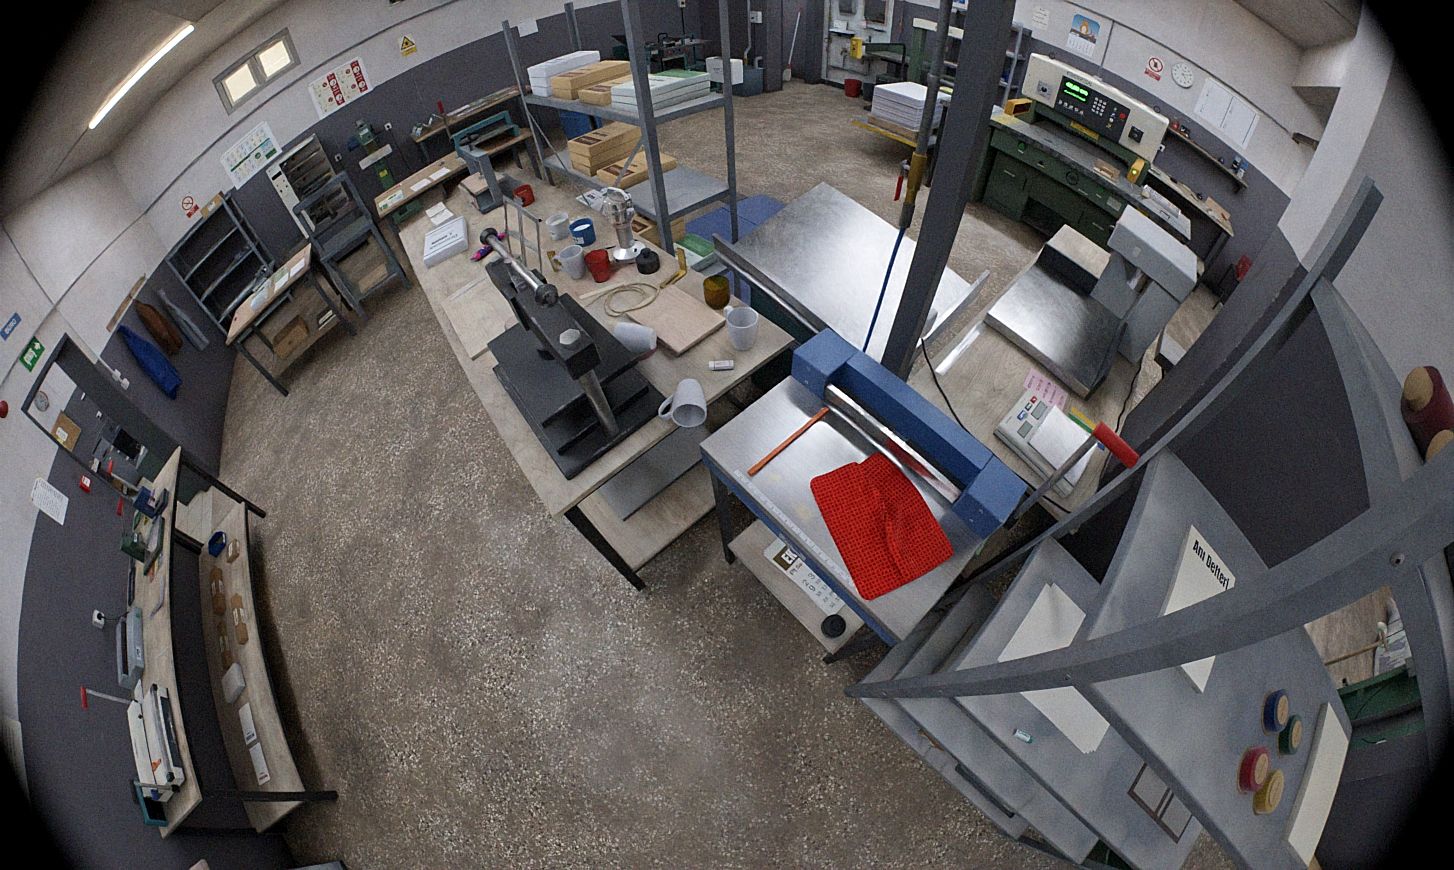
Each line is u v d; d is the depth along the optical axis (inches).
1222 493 33.34
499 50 139.39
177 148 51.42
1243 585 6.71
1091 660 12.97
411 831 46.06
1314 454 18.96
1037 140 91.68
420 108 135.63
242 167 86.01
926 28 111.04
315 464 86.76
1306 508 21.16
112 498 34.49
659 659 64.22
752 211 123.51
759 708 59.74
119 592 28.81
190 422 78.65
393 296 120.58
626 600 69.25
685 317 49.63
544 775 54.28
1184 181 98.14
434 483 82.08
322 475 84.82
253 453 90.93
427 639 65.39
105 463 66.43
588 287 55.33
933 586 32.73
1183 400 35.03
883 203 128.01
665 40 187.81
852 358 40.45
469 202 69.07
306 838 39.40
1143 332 42.19
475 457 84.82
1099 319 48.35
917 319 37.20
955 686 25.61
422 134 132.32
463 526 76.88
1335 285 10.99
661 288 54.07
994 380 45.46
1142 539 16.84
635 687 61.99
